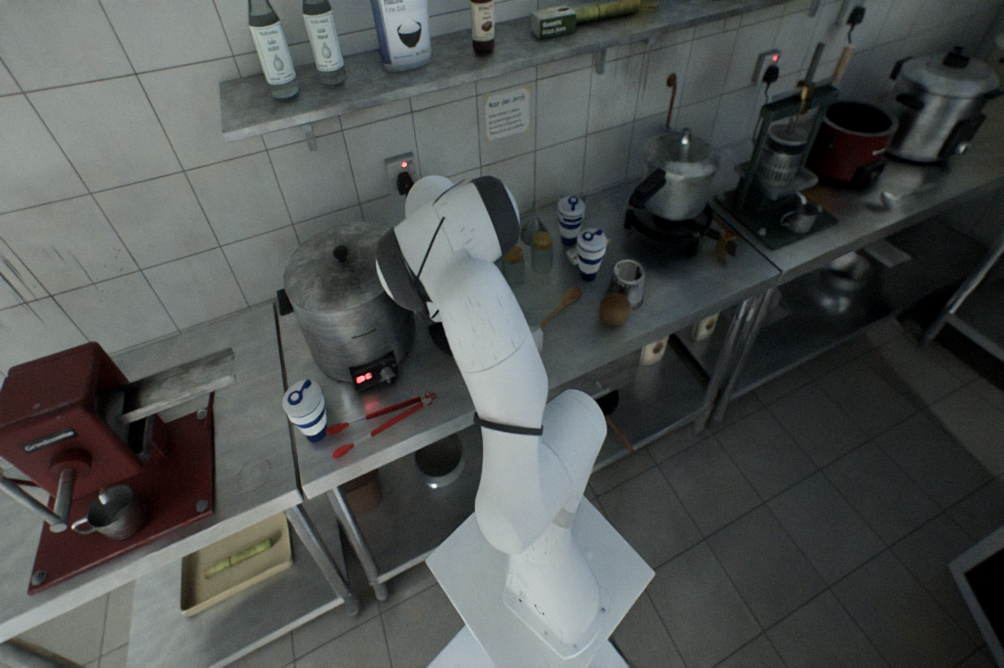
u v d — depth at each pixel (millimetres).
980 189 1803
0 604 998
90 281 1266
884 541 1828
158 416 1177
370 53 1218
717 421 2115
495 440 676
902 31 2073
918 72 1784
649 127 1777
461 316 615
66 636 1711
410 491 1775
